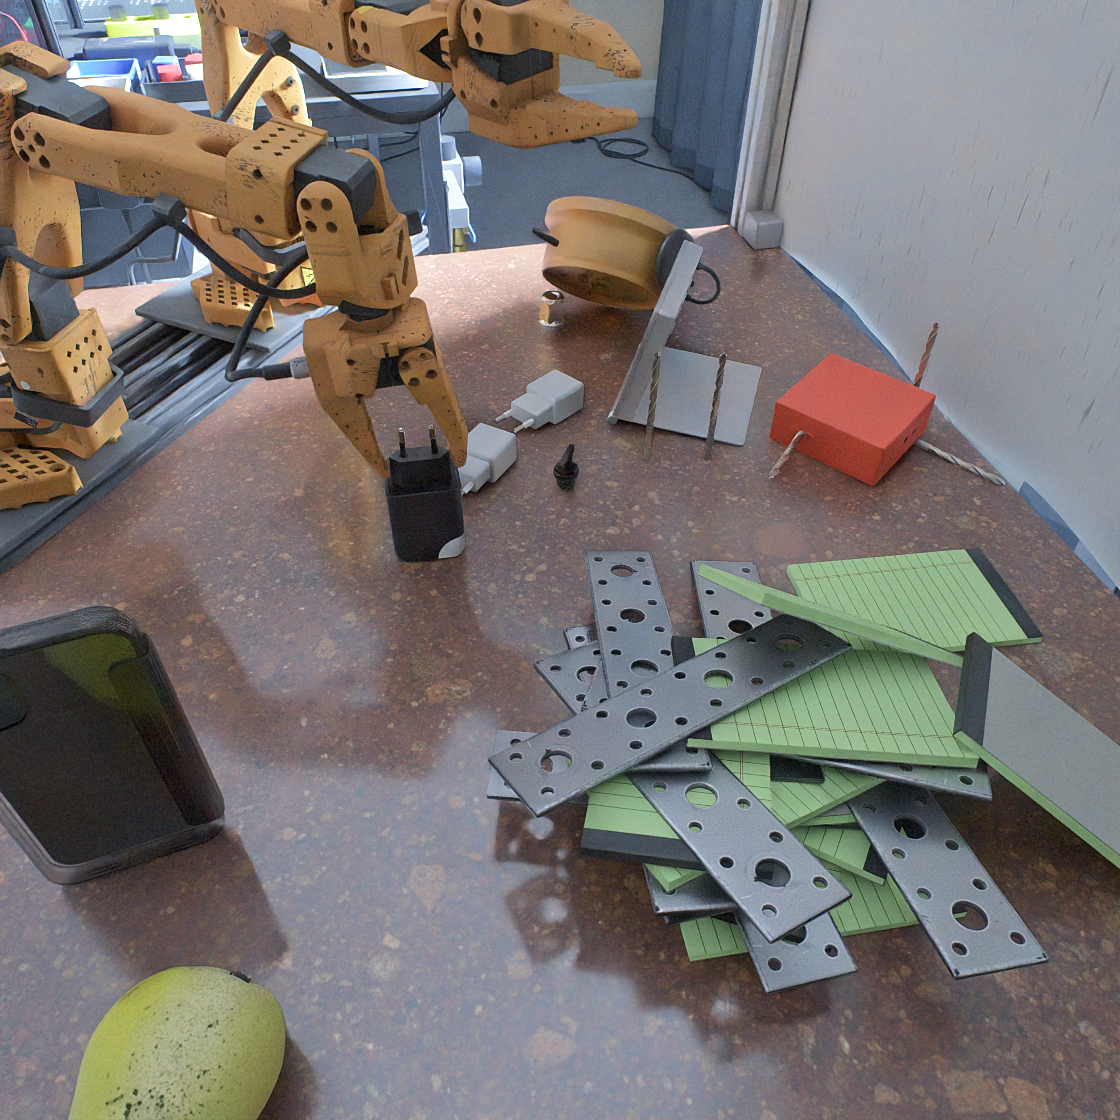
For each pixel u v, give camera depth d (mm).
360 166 416
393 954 392
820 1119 348
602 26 399
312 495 613
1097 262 537
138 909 405
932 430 674
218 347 733
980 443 659
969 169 623
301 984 382
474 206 2668
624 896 411
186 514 598
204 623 528
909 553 577
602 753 384
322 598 544
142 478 624
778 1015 375
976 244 626
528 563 567
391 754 465
